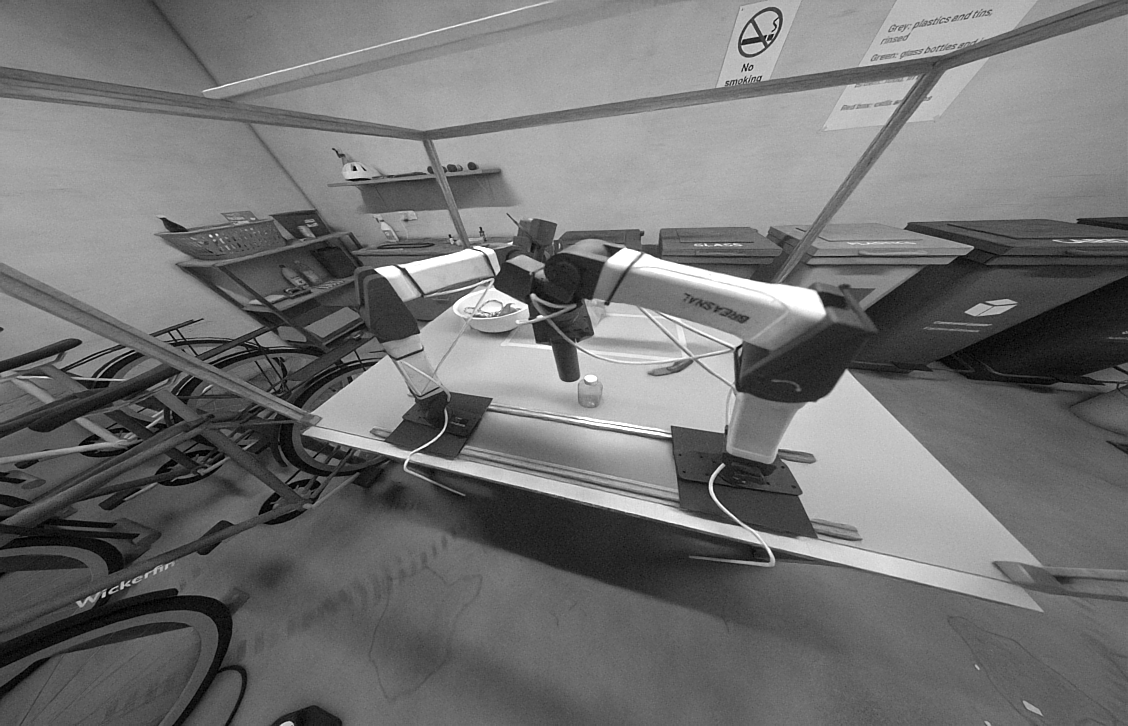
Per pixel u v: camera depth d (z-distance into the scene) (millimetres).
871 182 1281
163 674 753
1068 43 891
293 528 1056
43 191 1168
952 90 1018
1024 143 1082
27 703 726
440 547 965
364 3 1186
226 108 471
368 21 1229
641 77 1176
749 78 1106
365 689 704
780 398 242
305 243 1833
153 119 1402
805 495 450
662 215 1616
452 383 766
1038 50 914
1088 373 1261
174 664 768
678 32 1055
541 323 417
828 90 1086
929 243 990
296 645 782
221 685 728
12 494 1202
